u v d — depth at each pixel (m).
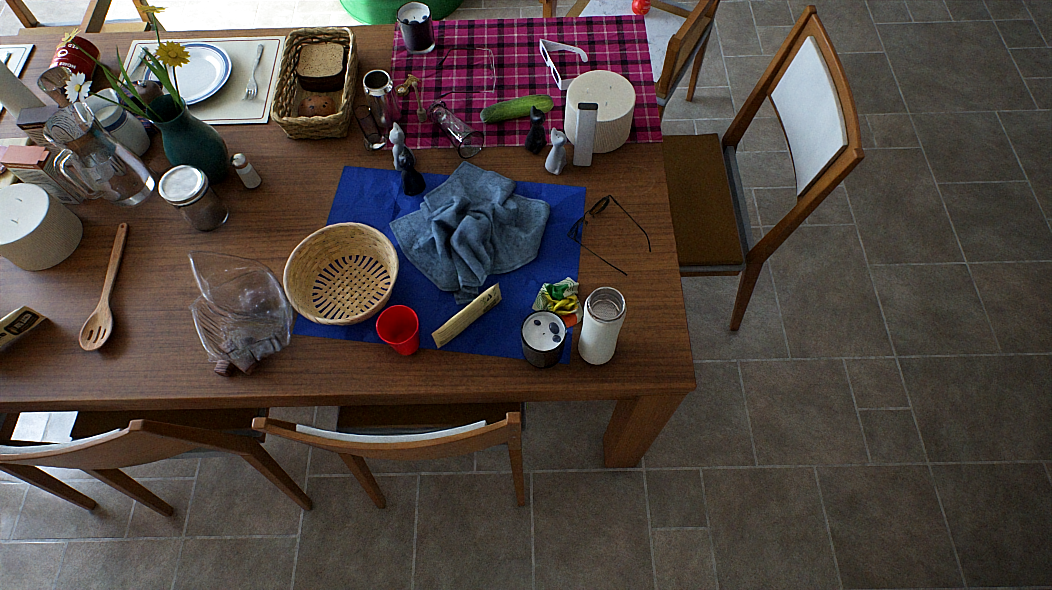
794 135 1.500
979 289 2.055
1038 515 1.739
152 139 1.434
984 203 2.205
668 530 1.744
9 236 1.203
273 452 1.866
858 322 2.012
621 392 1.160
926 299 2.043
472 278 1.224
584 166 1.371
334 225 1.224
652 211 1.315
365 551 1.736
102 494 1.822
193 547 1.751
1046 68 2.484
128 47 1.570
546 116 1.436
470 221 1.215
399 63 1.522
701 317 2.032
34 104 1.428
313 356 1.184
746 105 1.665
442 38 1.558
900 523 1.738
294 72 1.519
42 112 1.295
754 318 2.026
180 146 1.246
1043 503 1.753
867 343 1.979
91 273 1.277
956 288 2.058
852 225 2.176
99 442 1.012
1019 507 1.749
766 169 2.292
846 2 2.678
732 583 1.679
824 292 2.063
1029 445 1.825
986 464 1.804
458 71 1.506
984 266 2.092
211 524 1.777
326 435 1.037
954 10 2.642
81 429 1.436
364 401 1.249
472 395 1.162
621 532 1.744
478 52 1.533
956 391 1.902
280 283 1.257
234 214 1.335
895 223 2.176
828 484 1.789
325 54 1.467
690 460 1.828
